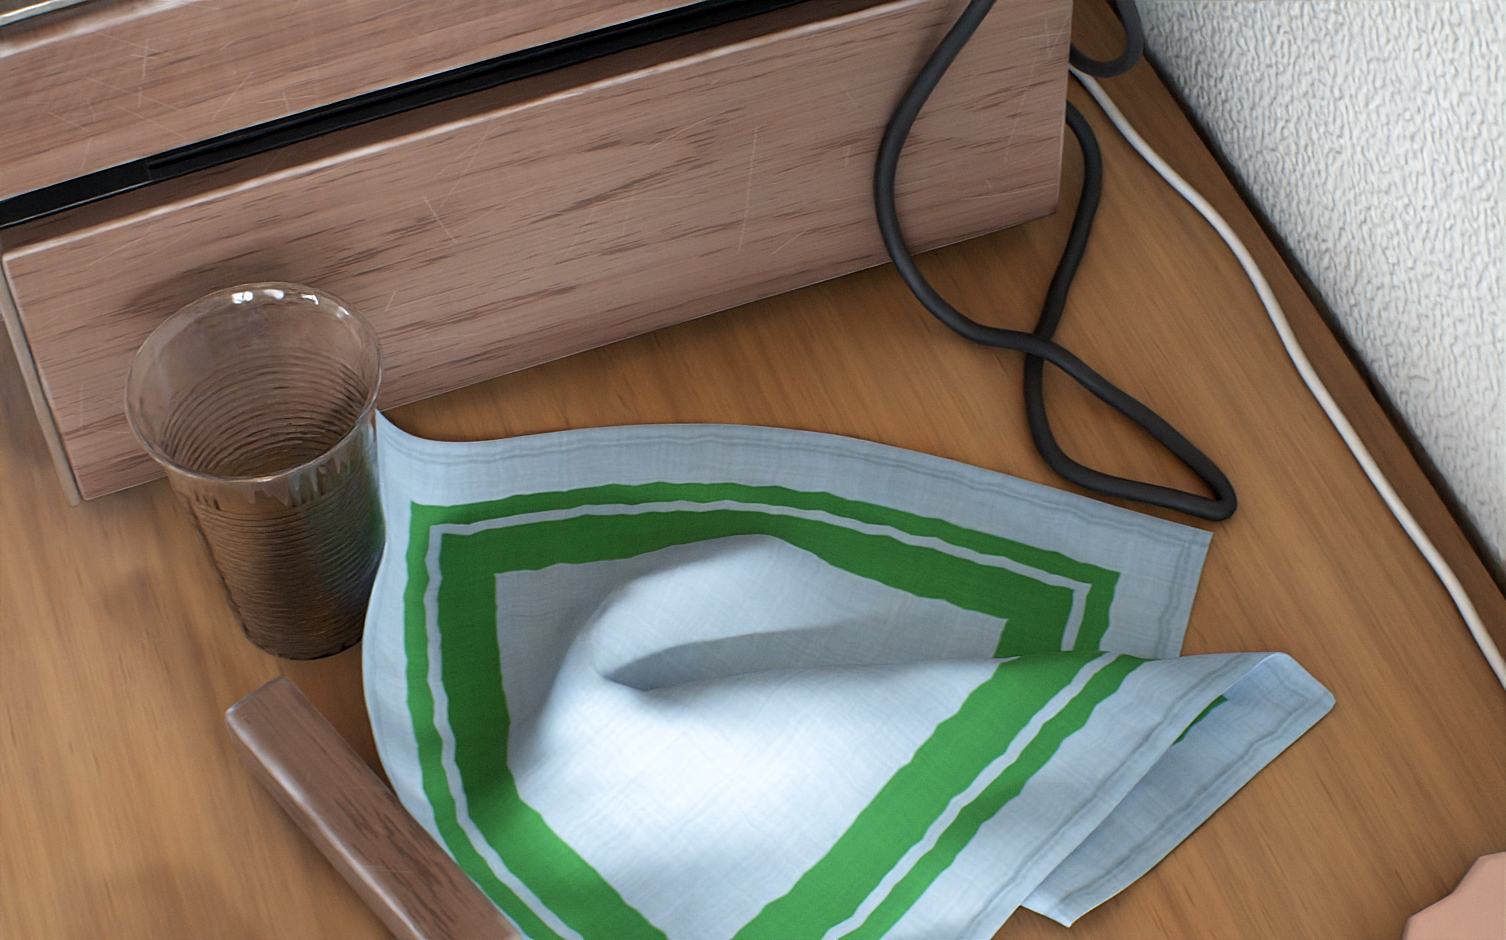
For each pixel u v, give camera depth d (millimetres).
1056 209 861
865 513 805
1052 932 717
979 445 821
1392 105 770
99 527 810
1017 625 778
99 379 764
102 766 756
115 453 789
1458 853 728
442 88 751
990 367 840
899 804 730
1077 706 746
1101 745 740
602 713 724
